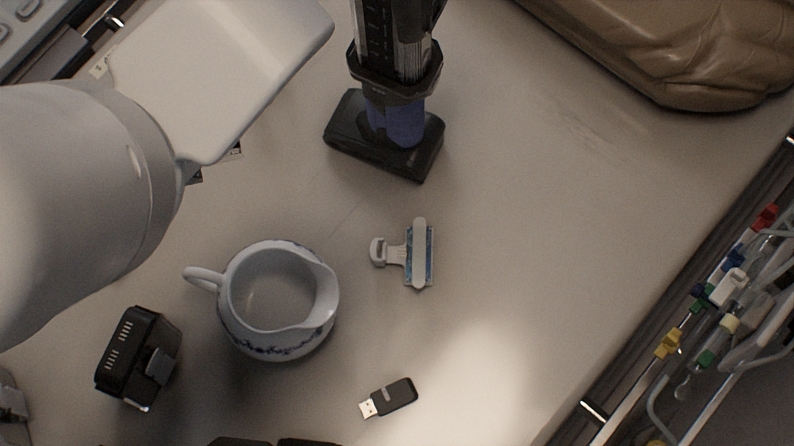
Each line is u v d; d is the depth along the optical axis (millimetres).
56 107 362
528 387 915
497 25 1002
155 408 914
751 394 1707
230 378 920
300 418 911
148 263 947
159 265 946
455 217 955
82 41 1016
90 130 367
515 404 912
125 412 914
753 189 1183
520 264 943
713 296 723
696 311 865
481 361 922
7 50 990
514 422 908
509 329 928
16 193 305
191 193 963
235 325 867
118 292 941
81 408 915
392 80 794
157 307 937
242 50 434
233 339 878
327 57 996
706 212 953
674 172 963
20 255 304
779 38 923
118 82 441
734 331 718
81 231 338
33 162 318
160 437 908
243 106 437
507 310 933
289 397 915
